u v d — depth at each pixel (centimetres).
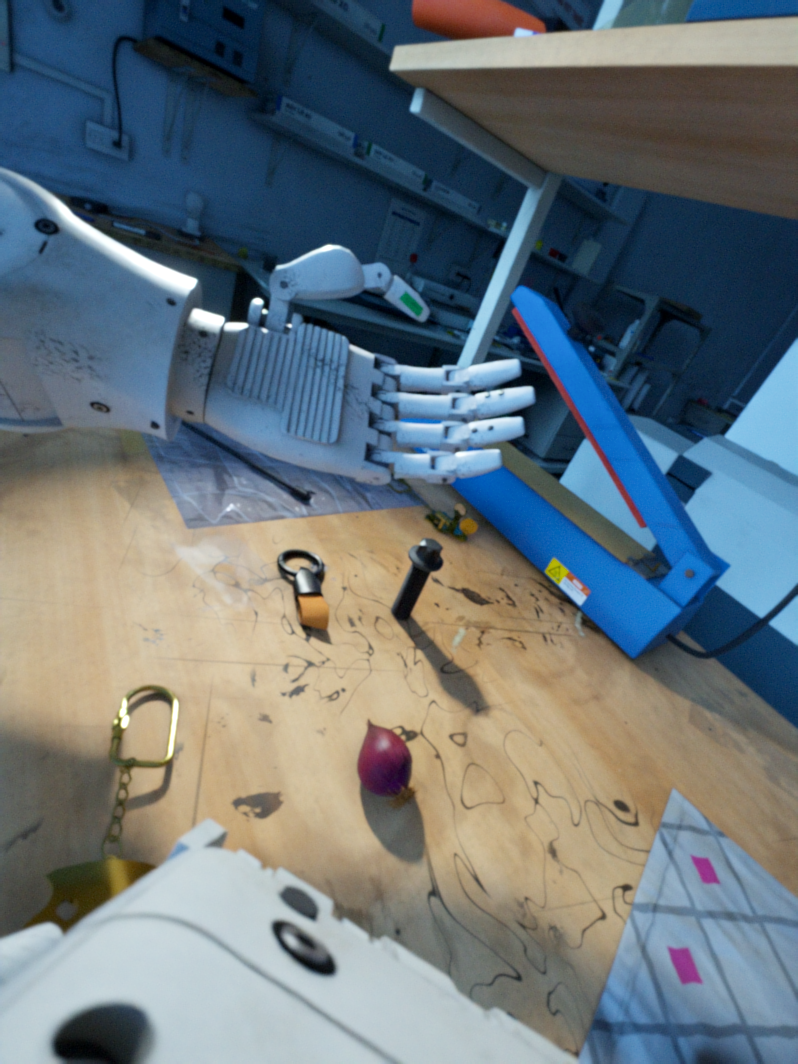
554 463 312.9
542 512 48.5
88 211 142.9
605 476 74.7
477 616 38.8
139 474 38.7
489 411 26.2
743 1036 20.2
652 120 30.7
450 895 21.1
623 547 44.5
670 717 36.7
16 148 140.3
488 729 29.6
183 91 152.5
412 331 181.9
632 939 22.0
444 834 23.3
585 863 24.5
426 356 273.9
